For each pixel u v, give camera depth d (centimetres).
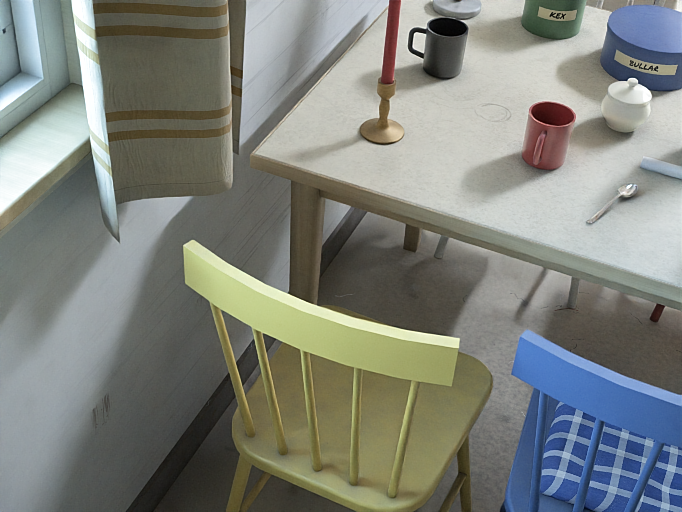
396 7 174.2
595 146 191.2
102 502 194.4
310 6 213.9
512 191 179.3
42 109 150.0
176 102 146.4
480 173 182.8
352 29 241.3
